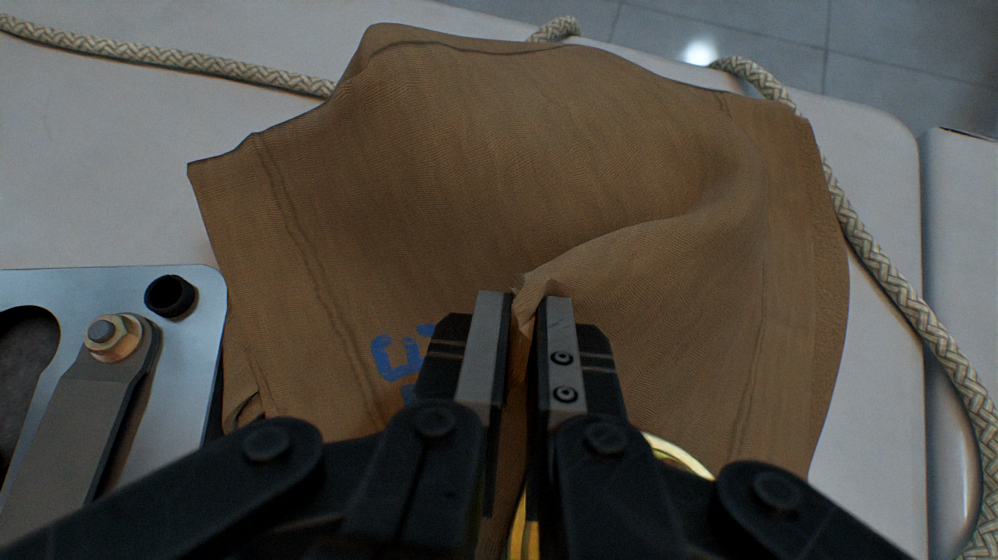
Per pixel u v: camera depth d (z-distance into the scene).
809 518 0.055
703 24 1.552
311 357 0.143
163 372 0.142
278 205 0.140
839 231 0.178
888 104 1.430
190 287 0.150
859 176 0.195
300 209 0.140
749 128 0.187
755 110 0.188
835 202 0.182
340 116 0.122
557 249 0.133
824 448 0.153
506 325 0.090
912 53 1.514
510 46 0.153
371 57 0.119
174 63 0.207
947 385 0.163
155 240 0.179
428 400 0.069
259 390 0.138
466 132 0.122
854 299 0.173
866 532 0.054
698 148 0.129
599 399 0.079
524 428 0.102
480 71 0.133
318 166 0.132
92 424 0.130
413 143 0.121
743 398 0.142
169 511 0.051
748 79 0.205
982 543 0.138
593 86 0.138
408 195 0.127
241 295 0.140
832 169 0.196
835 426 0.156
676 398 0.127
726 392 0.138
